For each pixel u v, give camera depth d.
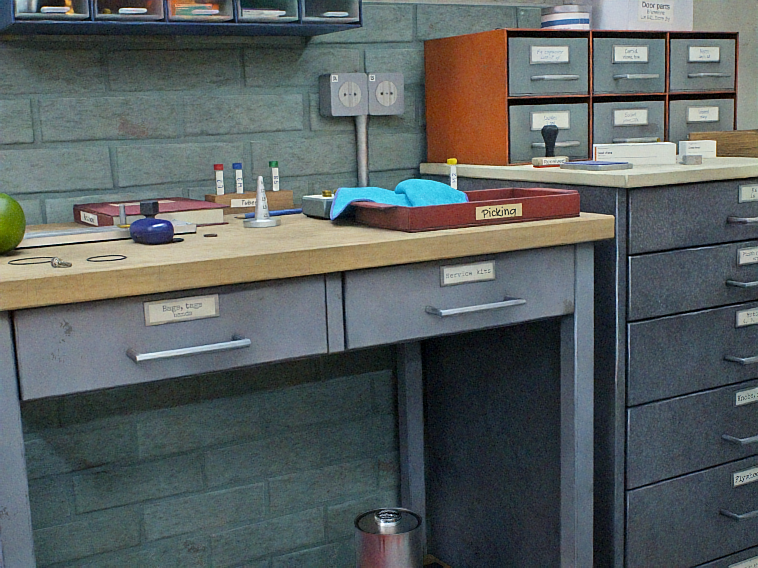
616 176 1.367
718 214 1.470
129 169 1.591
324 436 1.831
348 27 1.565
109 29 1.454
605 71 1.683
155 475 1.680
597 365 1.452
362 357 1.846
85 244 1.230
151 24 1.404
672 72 1.757
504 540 1.715
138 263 1.046
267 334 1.150
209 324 1.114
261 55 1.673
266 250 1.113
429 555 1.735
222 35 1.630
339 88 1.701
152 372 1.089
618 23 1.775
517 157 1.618
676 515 1.511
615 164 1.422
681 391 1.481
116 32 1.506
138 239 1.214
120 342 1.068
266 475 1.786
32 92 1.506
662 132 1.764
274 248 1.128
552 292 1.346
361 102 1.725
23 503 1.042
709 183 1.453
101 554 1.656
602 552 1.489
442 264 1.254
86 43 1.537
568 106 1.655
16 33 1.461
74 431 1.608
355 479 1.873
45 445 1.585
